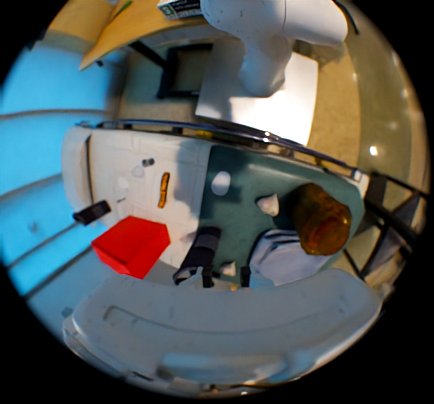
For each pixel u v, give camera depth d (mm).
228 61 398
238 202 412
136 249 359
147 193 506
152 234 446
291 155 741
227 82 424
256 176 378
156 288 70
